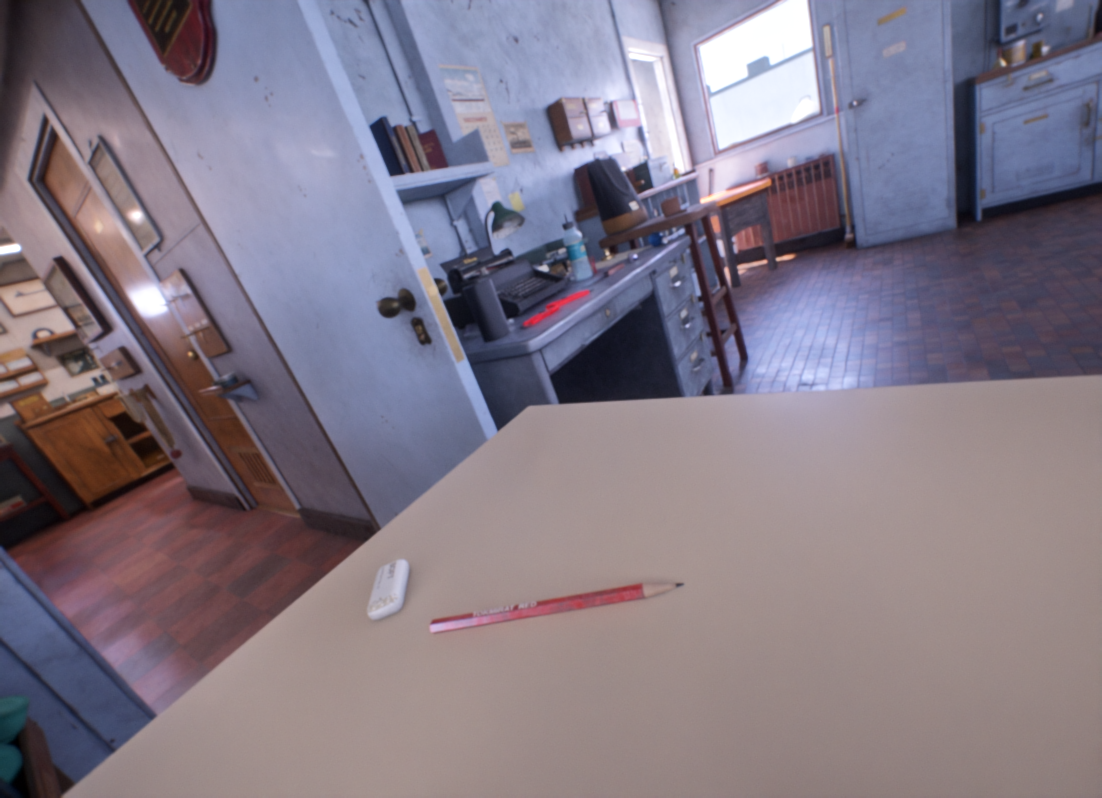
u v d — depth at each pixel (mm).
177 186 1491
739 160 4246
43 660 1032
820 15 3532
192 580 2245
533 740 188
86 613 2303
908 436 279
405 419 1227
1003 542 198
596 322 1368
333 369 1306
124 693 1146
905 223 3452
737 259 4635
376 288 1034
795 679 176
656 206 2923
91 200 2028
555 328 1155
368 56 1764
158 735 260
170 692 1537
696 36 3993
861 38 3123
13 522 4152
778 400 369
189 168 1212
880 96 3205
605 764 171
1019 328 1836
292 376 1526
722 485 295
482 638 246
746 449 323
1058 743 136
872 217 3538
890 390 330
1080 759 131
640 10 3727
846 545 223
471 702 213
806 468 283
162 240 1739
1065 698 145
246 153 1054
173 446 3174
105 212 2008
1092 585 171
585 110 2779
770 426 339
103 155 1654
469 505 380
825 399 347
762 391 2067
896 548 213
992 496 221
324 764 209
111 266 2283
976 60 3228
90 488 4205
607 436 411
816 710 164
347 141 873
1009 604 175
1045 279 2143
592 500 328
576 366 2053
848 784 143
